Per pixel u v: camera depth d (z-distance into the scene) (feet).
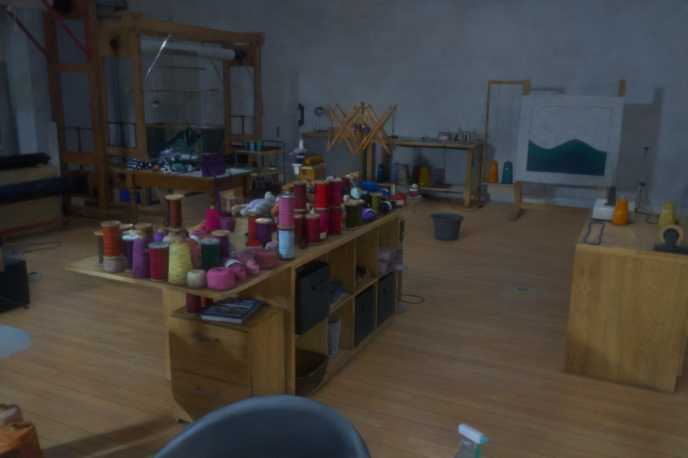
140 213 25.199
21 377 10.987
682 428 9.664
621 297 10.842
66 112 34.760
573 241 21.612
